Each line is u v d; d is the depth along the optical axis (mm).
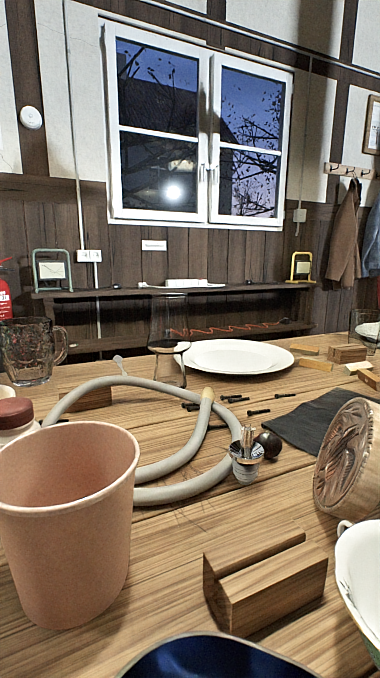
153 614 228
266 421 472
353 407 322
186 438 449
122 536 228
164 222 2265
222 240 2445
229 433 462
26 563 200
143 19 1918
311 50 2400
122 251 2163
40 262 1818
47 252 1982
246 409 535
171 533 295
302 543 244
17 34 1700
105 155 2022
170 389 550
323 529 300
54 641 212
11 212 1862
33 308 2017
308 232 2756
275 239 2636
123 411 526
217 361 756
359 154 2796
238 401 564
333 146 2665
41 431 265
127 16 1882
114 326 2250
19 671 196
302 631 218
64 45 1794
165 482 361
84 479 284
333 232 2820
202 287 2191
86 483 285
